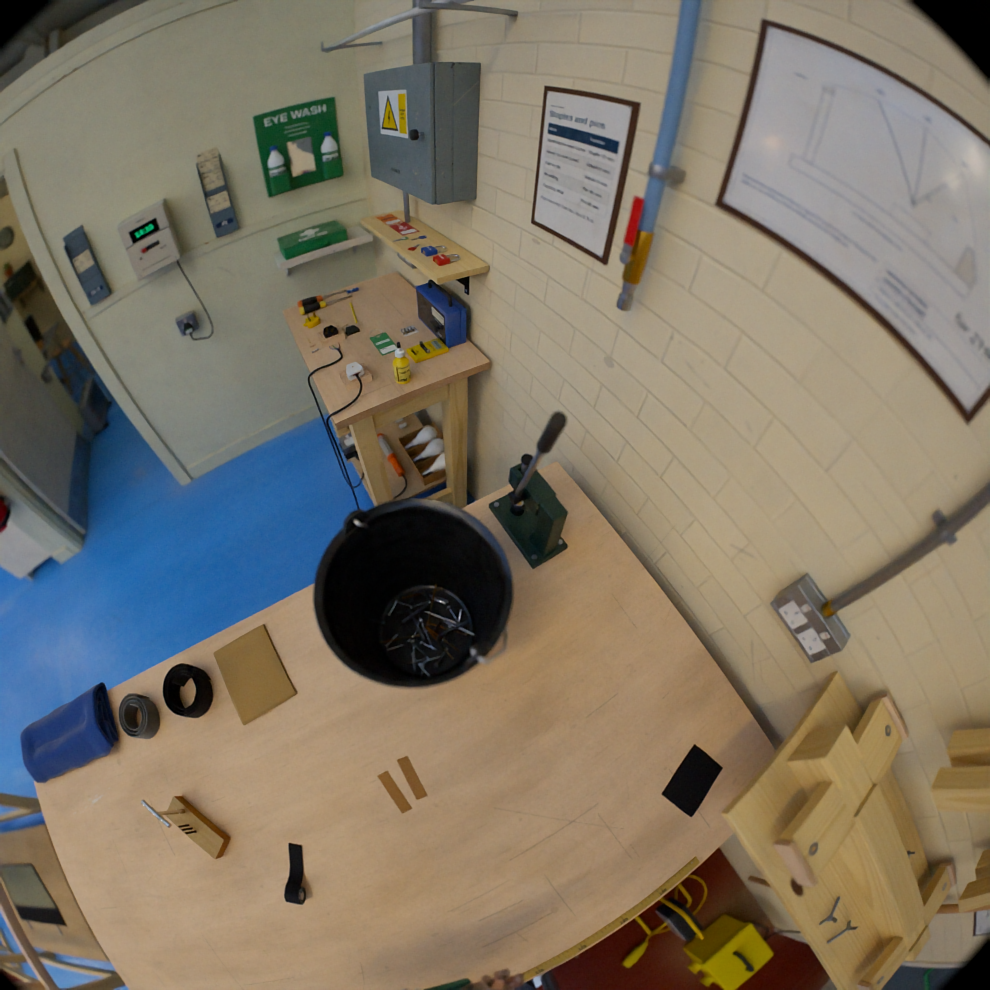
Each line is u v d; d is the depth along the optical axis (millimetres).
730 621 775
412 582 866
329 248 1385
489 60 525
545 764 698
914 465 317
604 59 364
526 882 567
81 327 1036
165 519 1891
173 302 1287
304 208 1324
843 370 373
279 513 1941
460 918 521
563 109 495
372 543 714
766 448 547
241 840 563
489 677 789
